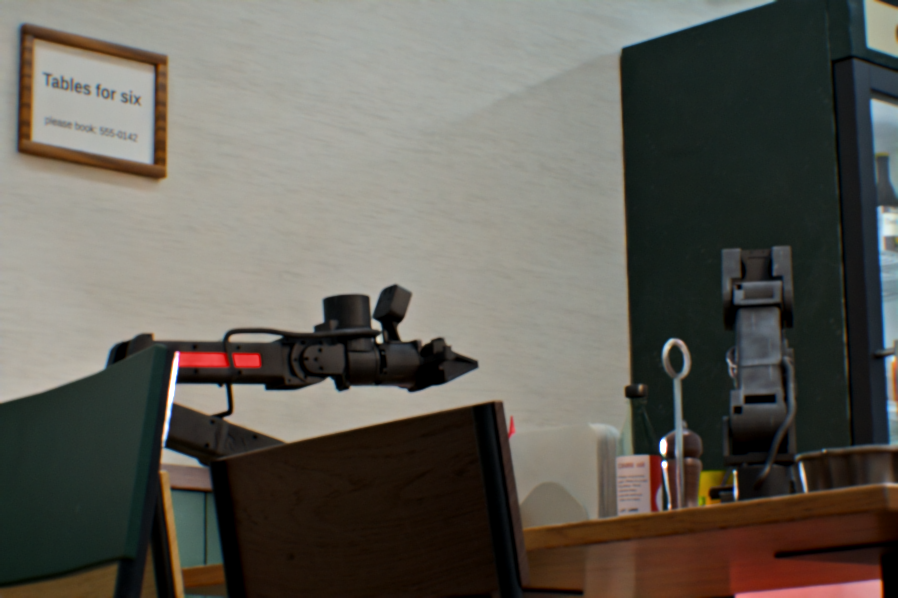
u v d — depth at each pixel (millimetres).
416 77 4576
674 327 4784
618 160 4948
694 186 4792
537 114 4798
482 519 2098
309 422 4253
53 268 3919
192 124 4174
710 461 4671
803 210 4579
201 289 4130
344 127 4425
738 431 2664
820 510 2351
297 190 4320
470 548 2109
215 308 4145
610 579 3040
